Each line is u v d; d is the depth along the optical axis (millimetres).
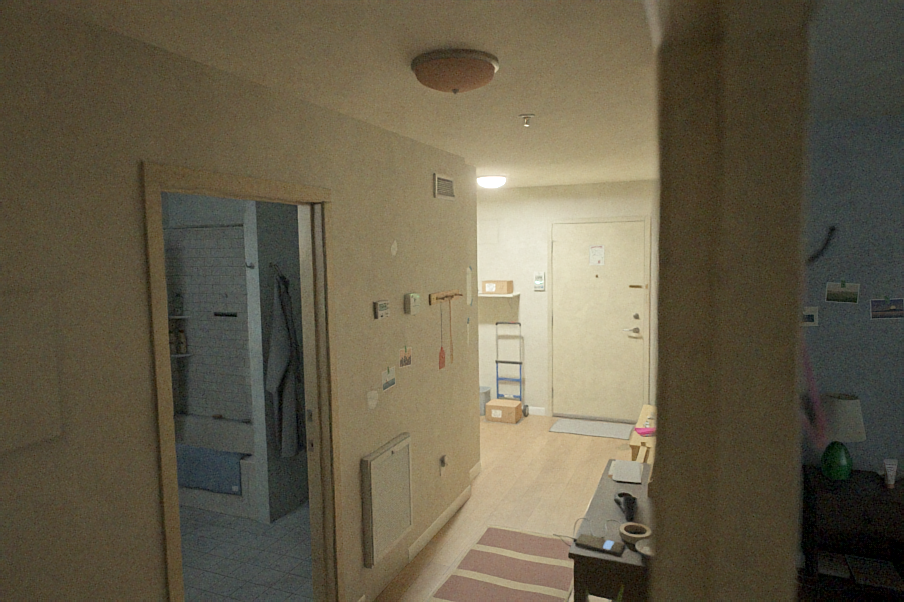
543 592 3102
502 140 3495
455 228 4005
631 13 1611
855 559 3103
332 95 2409
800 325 608
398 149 3238
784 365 611
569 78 2226
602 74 2182
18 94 1440
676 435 658
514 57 1968
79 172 1584
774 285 608
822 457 3078
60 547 1554
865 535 2840
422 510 3597
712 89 615
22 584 1468
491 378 6568
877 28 1759
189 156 1923
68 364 1565
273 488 3969
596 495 2406
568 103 2616
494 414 6133
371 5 1527
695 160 627
